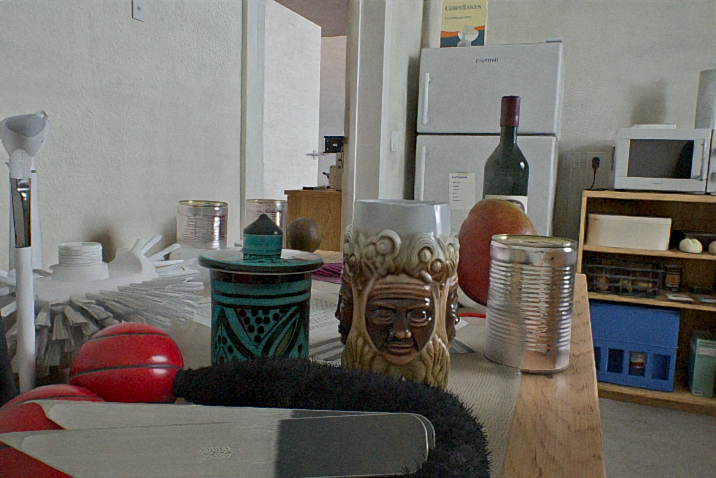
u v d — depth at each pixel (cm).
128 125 89.3
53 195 77.4
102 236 86.0
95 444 22.3
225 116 113.4
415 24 233.3
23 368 29.3
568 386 43.8
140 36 90.3
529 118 210.2
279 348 37.6
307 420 22.1
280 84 365.4
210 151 109.6
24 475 22.5
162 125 96.5
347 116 202.7
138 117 91.1
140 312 45.5
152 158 94.8
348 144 203.5
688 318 252.0
